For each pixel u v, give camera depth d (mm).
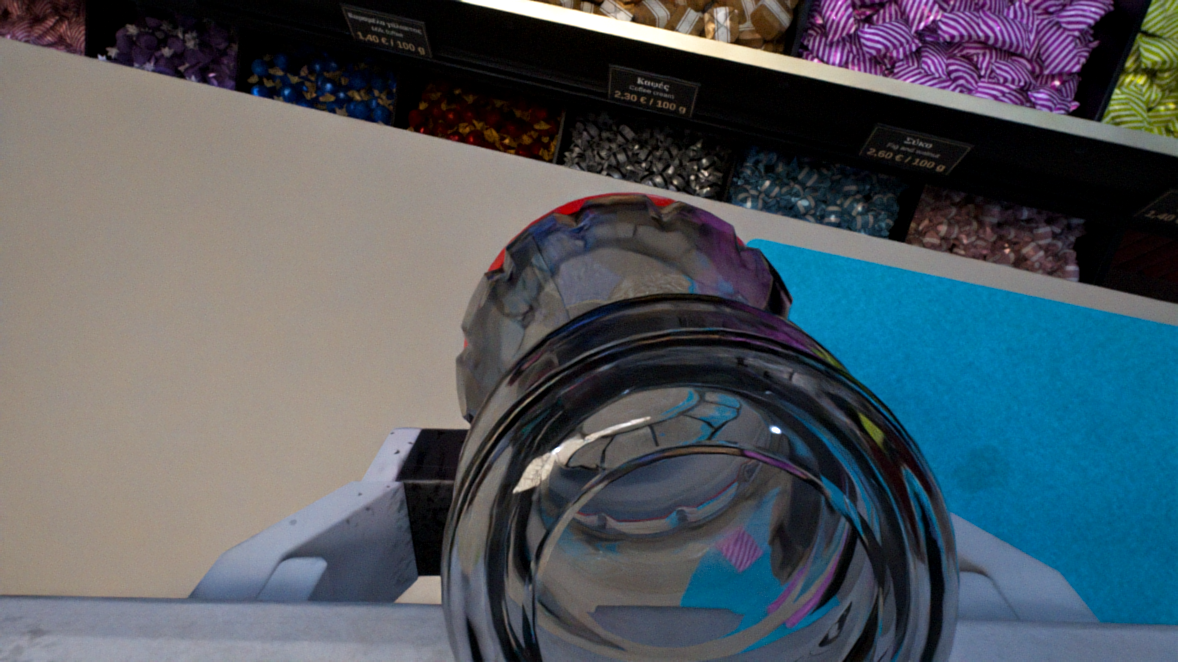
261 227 509
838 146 551
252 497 464
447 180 513
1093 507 443
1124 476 447
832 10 485
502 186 511
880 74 500
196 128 530
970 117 483
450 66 578
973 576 76
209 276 502
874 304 478
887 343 471
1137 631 60
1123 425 454
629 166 843
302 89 908
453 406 474
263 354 487
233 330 492
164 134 529
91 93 539
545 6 504
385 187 514
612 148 857
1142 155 474
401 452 104
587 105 579
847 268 484
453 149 519
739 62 493
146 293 500
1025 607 72
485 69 582
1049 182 531
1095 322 470
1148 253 1146
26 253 510
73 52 929
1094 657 57
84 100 538
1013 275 483
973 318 473
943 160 530
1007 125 481
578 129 856
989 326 472
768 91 516
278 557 81
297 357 486
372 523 94
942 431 457
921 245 822
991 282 482
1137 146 468
